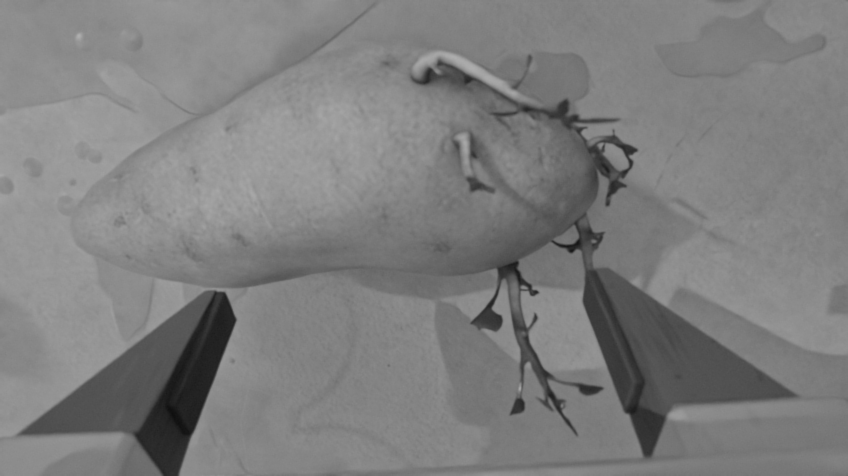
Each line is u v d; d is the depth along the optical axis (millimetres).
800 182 171
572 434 194
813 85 163
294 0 161
